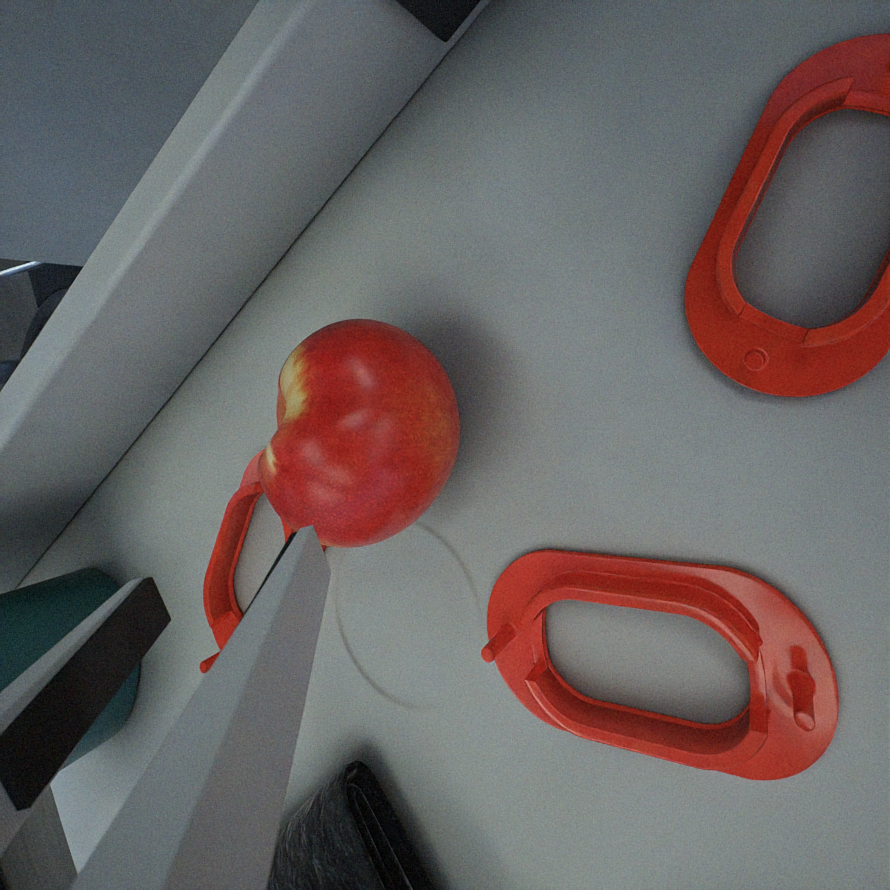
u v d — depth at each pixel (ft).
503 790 0.568
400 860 0.597
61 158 1.784
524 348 0.594
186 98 1.884
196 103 0.572
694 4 0.537
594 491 0.548
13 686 0.247
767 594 0.463
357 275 0.709
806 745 0.443
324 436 0.452
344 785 0.599
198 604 0.803
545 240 0.592
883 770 0.427
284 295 0.768
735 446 0.492
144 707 0.841
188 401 0.848
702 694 0.489
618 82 0.568
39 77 1.575
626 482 0.534
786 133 0.454
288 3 0.517
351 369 0.482
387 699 0.641
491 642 0.534
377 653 0.652
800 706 0.411
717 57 0.524
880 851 0.424
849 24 0.475
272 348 0.771
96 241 2.099
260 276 0.770
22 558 0.962
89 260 0.644
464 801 0.587
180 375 0.833
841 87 0.437
